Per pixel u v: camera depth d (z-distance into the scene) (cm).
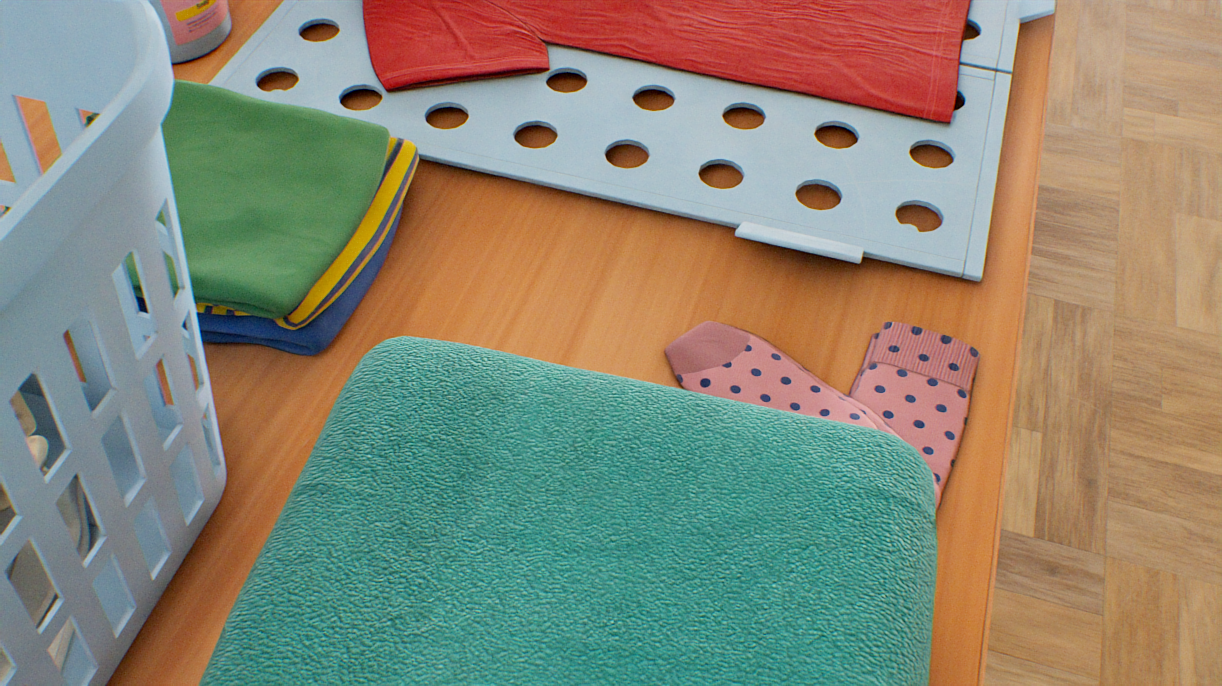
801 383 67.9
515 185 80.5
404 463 47.0
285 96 84.6
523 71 86.8
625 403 49.0
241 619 42.8
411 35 89.0
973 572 60.9
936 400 67.3
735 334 70.1
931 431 65.9
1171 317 180.7
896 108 84.2
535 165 80.0
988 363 70.5
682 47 88.6
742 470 46.8
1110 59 225.7
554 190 80.2
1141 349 176.2
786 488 46.2
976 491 64.3
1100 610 147.0
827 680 41.0
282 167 73.4
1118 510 157.0
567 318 72.4
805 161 80.7
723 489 46.2
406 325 71.8
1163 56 226.6
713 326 70.5
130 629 55.7
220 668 41.4
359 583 43.5
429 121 85.0
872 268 75.7
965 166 80.6
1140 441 164.7
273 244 69.1
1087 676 141.1
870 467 47.0
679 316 72.6
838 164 80.5
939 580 60.6
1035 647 143.5
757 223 76.4
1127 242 191.7
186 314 51.9
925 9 92.5
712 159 80.7
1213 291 184.5
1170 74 222.7
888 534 45.1
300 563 44.0
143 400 49.9
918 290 74.4
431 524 45.2
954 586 60.4
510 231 77.5
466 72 85.8
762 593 43.2
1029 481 159.9
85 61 49.1
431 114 85.6
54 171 38.3
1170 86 220.2
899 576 44.3
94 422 46.5
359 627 42.3
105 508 49.5
